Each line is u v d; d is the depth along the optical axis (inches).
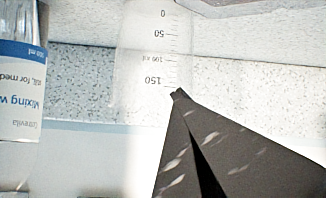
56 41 22.43
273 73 24.00
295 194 3.50
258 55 22.66
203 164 4.57
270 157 3.88
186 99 5.09
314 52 21.27
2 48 14.88
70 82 22.43
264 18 16.53
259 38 19.38
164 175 4.50
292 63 24.05
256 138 4.11
